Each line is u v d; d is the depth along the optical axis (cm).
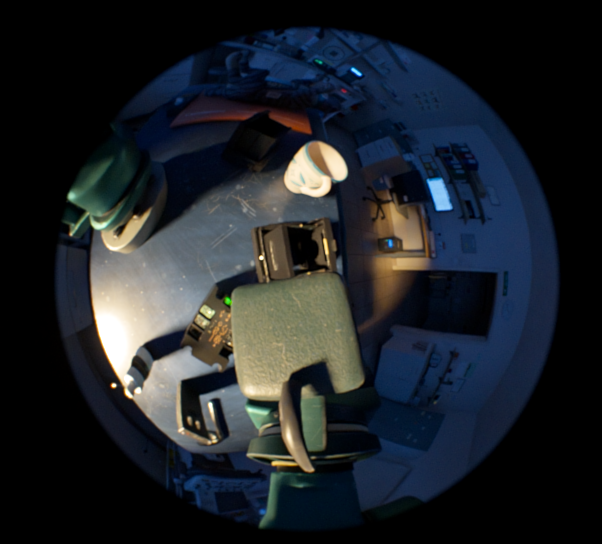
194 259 17.8
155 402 8.0
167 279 15.1
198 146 13.6
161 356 13.1
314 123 29.2
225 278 20.9
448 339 136.5
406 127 87.4
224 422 17.8
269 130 17.1
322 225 21.5
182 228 16.1
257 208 23.2
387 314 217.0
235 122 16.1
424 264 175.2
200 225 17.9
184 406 9.4
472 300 307.4
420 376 132.8
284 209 26.1
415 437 58.3
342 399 6.7
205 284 19.1
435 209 130.3
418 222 165.7
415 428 76.3
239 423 19.9
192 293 17.8
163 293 14.7
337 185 39.1
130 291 10.0
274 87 9.6
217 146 16.2
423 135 92.3
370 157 150.0
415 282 320.0
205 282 19.1
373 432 105.4
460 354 110.1
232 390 20.5
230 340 17.9
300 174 20.0
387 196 204.9
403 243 200.4
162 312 14.4
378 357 206.0
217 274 20.2
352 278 157.1
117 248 5.7
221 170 18.2
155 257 13.5
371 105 79.0
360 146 166.2
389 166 148.3
